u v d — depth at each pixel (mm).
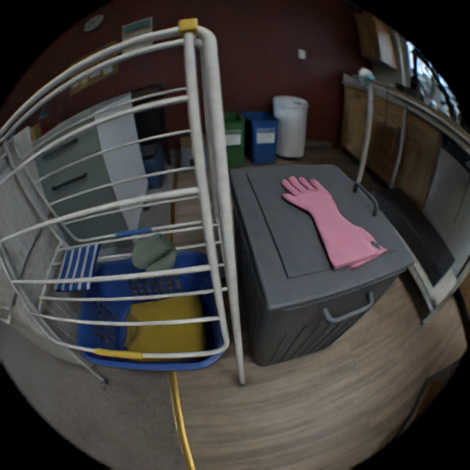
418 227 846
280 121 1718
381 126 1282
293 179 536
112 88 1409
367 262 346
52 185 670
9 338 549
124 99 863
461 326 471
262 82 1664
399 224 946
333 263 338
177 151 2050
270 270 354
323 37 1210
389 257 348
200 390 640
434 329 597
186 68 175
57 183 674
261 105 1842
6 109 721
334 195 498
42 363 557
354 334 748
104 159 699
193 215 1380
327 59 1433
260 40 1308
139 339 722
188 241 1215
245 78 1621
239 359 514
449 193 705
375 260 348
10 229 309
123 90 1467
